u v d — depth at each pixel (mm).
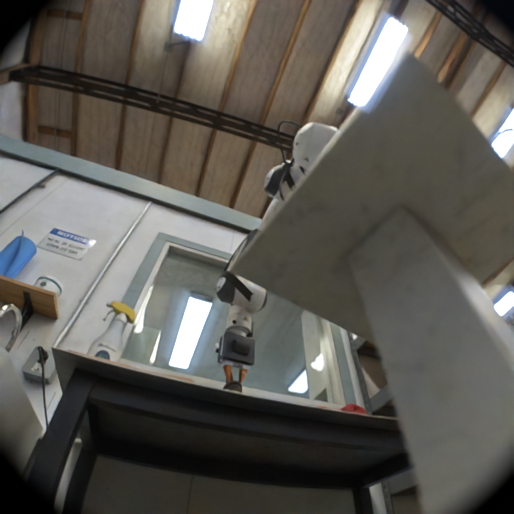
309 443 667
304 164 636
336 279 426
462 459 168
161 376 584
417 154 312
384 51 3646
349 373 1518
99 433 801
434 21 3555
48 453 436
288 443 801
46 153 1947
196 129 4033
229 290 921
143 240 1718
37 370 928
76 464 738
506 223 362
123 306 872
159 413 578
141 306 1366
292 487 1002
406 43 3775
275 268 415
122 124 3641
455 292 236
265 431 630
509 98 4074
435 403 205
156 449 868
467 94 4233
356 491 984
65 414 498
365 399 1401
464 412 184
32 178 1749
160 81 3518
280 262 408
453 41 3846
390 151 311
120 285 1414
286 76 3824
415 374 232
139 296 1404
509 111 4178
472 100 4264
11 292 1056
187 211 2114
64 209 1656
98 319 1232
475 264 406
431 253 277
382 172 326
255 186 4840
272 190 931
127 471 858
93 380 567
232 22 3251
